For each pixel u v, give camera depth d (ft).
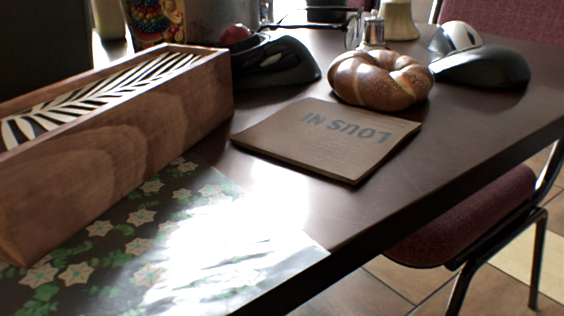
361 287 4.035
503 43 2.067
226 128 1.238
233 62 1.462
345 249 0.798
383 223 0.852
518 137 1.168
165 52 1.274
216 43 1.544
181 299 0.671
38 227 0.734
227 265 0.737
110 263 0.744
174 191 0.943
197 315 0.643
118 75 1.093
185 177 0.995
